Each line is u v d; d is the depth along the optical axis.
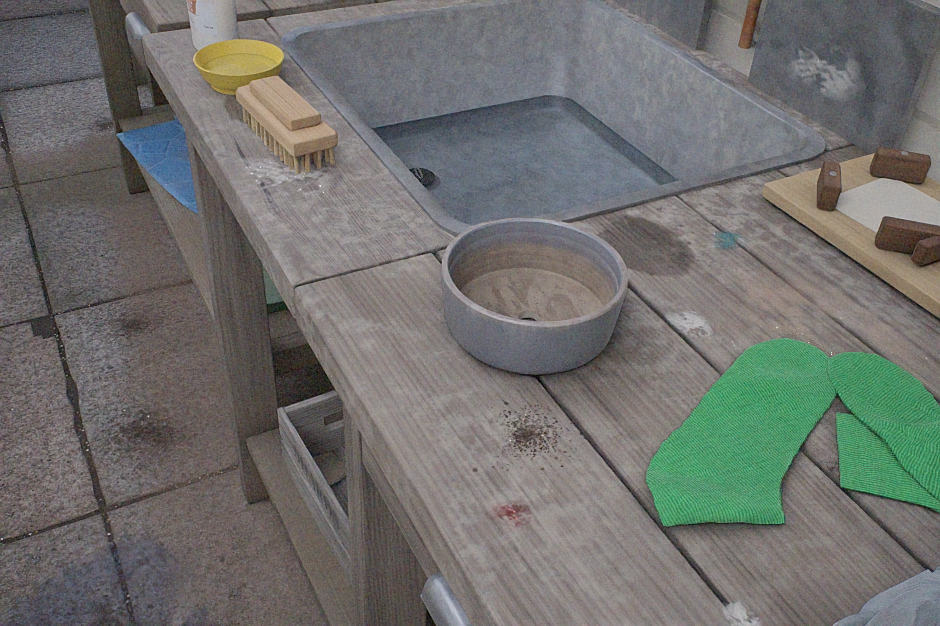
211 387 1.898
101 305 2.090
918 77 0.912
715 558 0.564
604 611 0.531
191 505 1.658
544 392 0.673
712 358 0.712
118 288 2.142
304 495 1.442
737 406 0.663
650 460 0.625
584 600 0.536
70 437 1.772
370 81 1.248
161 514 1.639
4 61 3.072
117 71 2.257
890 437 0.636
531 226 0.747
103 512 1.640
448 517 0.579
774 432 0.646
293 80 1.065
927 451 0.621
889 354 0.726
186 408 1.848
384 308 0.742
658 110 1.218
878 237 0.803
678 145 1.198
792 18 1.034
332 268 0.781
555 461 0.620
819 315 0.761
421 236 0.825
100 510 1.643
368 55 1.226
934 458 0.618
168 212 2.001
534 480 0.606
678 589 0.545
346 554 1.314
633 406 0.666
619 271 0.698
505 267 0.765
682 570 0.556
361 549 0.929
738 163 1.108
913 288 0.770
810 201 0.867
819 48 1.011
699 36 1.180
